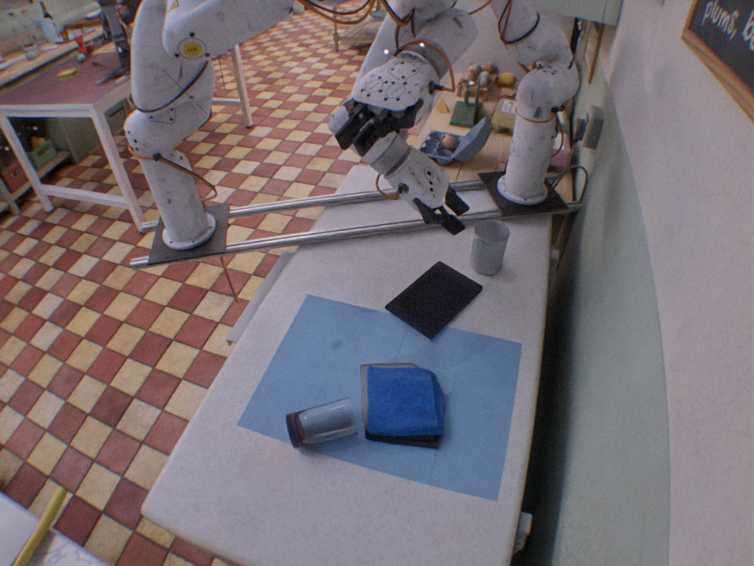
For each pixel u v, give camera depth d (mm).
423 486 616
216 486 608
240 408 701
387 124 597
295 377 744
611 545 407
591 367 703
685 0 472
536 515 774
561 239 1328
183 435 665
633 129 701
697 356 352
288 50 4433
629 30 780
